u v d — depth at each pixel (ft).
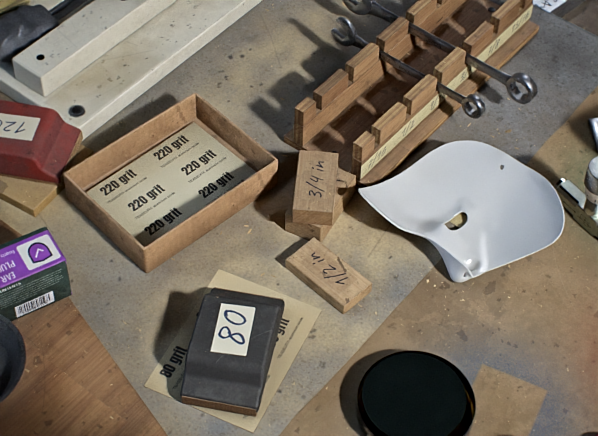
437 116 4.256
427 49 4.473
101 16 4.356
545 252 3.917
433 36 4.326
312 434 3.480
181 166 4.094
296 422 3.504
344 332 3.708
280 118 4.277
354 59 4.202
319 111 4.134
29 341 3.589
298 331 3.704
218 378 3.504
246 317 3.580
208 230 3.936
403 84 4.354
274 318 3.583
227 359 3.491
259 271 3.849
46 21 4.359
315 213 3.825
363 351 3.663
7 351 3.551
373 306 3.771
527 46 4.538
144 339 3.677
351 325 3.724
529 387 3.594
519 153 4.192
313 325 3.722
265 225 3.968
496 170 4.015
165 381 3.582
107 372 3.526
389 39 4.282
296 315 3.741
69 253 3.880
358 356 3.651
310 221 3.854
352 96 4.267
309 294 3.796
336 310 3.759
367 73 4.274
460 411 3.469
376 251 3.909
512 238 3.919
